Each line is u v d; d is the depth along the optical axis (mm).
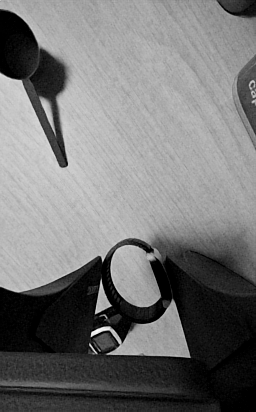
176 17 193
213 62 200
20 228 247
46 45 203
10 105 216
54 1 194
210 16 192
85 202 236
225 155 219
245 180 223
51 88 211
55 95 212
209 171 223
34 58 200
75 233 245
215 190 227
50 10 196
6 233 249
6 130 222
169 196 231
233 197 228
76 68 206
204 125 213
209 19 192
